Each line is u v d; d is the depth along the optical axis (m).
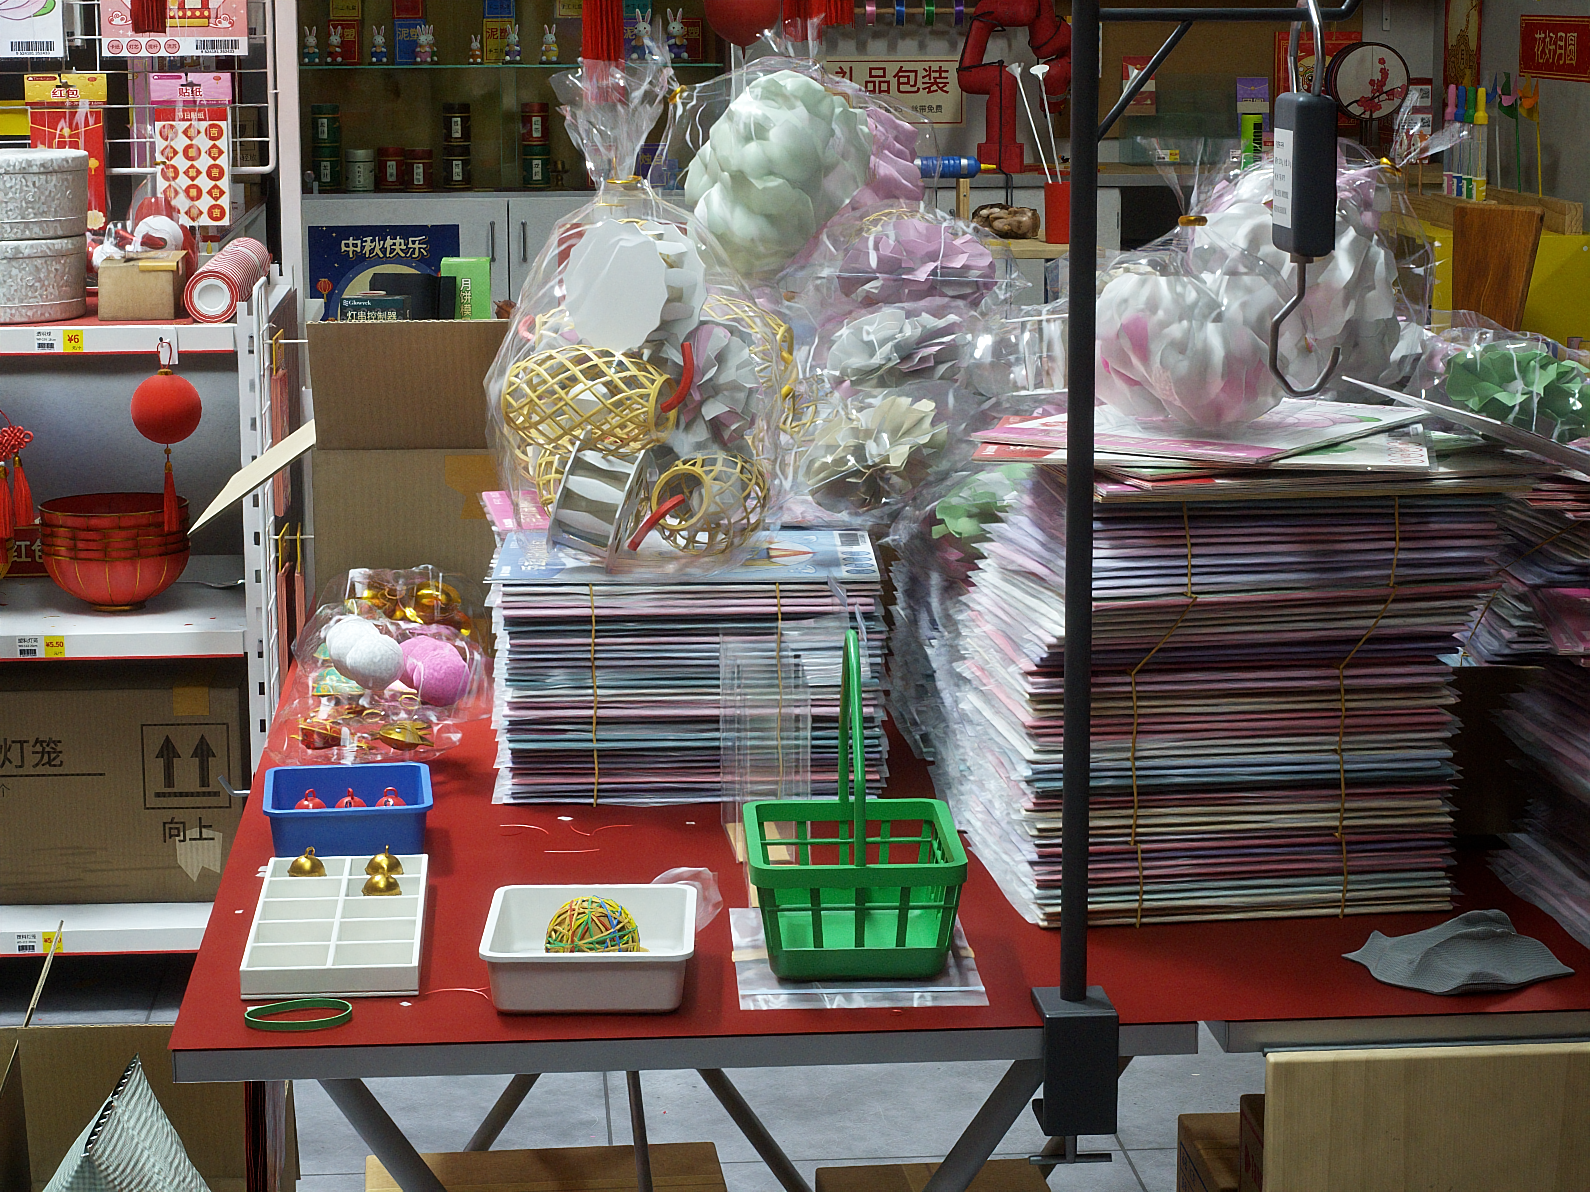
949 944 2.015
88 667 4.593
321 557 3.012
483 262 4.736
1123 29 9.305
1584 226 8.093
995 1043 1.956
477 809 2.478
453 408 2.971
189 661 4.625
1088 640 1.934
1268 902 2.172
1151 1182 3.780
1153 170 8.947
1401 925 2.160
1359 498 2.130
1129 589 2.092
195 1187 2.880
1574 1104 1.965
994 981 2.044
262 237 8.700
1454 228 7.772
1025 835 2.181
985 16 8.902
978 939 2.134
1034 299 8.830
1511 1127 1.964
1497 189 8.493
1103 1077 1.953
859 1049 1.950
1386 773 2.159
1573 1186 1.974
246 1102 2.731
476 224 8.804
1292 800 2.163
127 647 4.322
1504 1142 1.966
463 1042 1.933
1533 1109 1.963
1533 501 2.372
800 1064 1.949
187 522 4.472
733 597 2.476
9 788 4.468
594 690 2.467
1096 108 1.880
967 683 2.417
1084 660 1.934
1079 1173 3.810
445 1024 1.962
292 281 4.818
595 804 2.482
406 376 2.948
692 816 2.455
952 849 2.033
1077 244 1.891
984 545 2.265
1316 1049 1.964
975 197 8.769
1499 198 8.474
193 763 4.478
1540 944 2.059
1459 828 2.341
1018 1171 3.248
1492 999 2.002
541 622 2.475
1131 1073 4.162
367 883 2.185
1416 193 8.652
